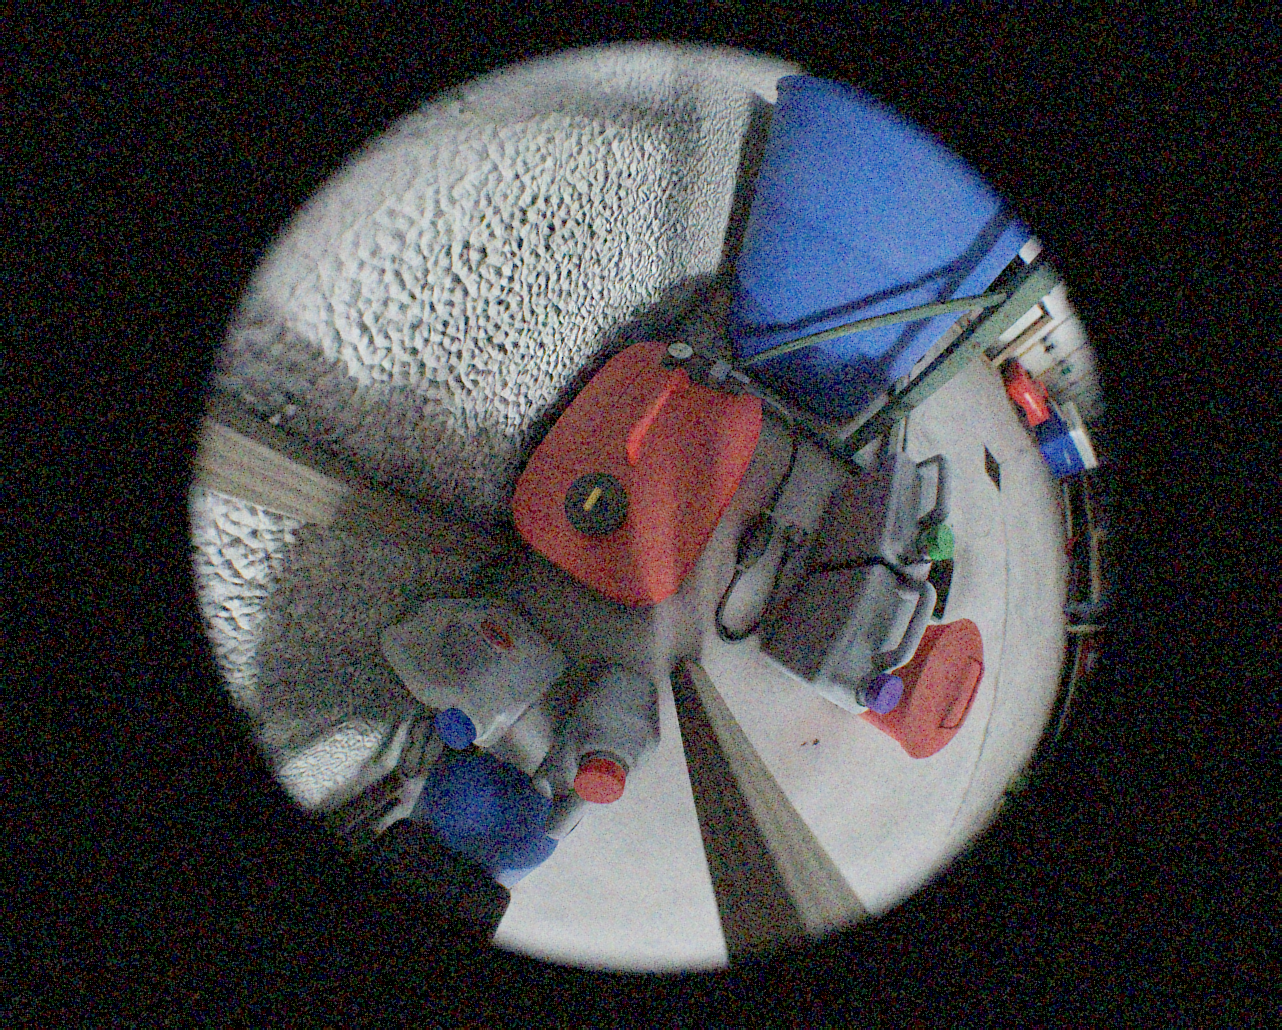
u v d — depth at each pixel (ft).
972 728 1.189
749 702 1.496
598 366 1.636
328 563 0.556
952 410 2.116
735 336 1.947
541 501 1.236
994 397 2.308
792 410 1.824
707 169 0.917
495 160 0.312
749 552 1.583
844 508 1.526
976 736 1.142
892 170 0.299
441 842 0.406
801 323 1.314
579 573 1.187
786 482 1.783
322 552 0.523
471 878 0.322
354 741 0.719
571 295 1.059
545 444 1.321
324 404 0.385
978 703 1.269
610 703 0.998
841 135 0.295
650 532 1.207
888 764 1.247
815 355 1.442
